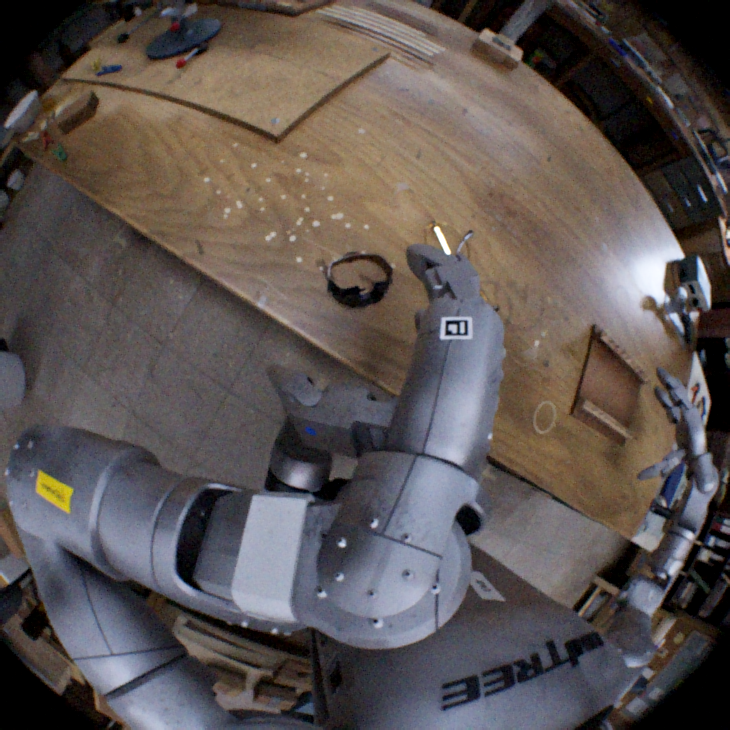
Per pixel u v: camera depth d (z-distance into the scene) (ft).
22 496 0.229
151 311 3.268
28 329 2.757
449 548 0.264
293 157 1.047
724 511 3.047
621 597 0.676
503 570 0.716
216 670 2.639
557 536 4.538
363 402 0.481
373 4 1.100
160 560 0.251
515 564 4.348
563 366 1.294
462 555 0.258
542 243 1.270
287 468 1.368
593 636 0.343
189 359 3.382
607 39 1.578
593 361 1.304
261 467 3.556
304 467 1.378
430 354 0.405
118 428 3.169
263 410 3.562
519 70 1.310
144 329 3.252
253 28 0.911
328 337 1.084
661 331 1.532
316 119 1.060
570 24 1.704
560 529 4.544
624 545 5.218
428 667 0.321
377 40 1.108
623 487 1.456
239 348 3.503
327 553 0.271
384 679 0.308
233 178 1.005
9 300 2.597
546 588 4.589
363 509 0.296
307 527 0.309
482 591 0.557
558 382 1.288
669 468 0.889
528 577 4.443
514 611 0.450
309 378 3.610
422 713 0.223
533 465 1.266
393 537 0.263
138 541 0.258
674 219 3.655
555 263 1.286
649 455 1.525
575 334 1.311
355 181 1.096
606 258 1.381
